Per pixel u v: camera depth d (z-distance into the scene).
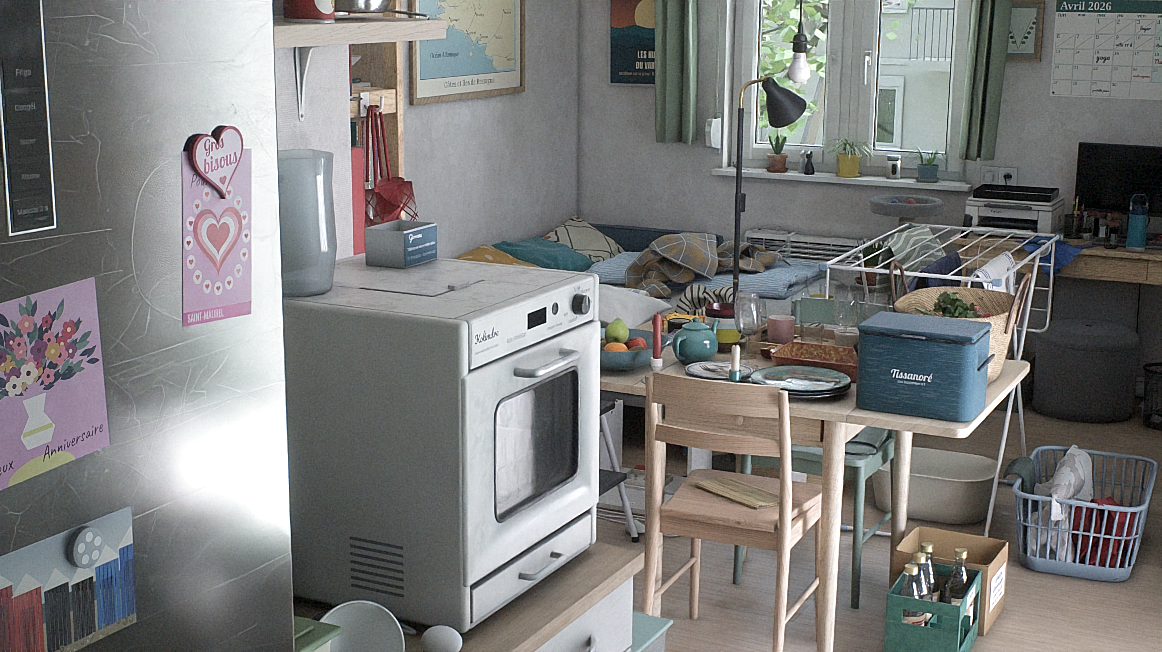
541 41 7.637
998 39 6.873
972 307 4.292
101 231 1.255
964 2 7.172
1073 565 4.892
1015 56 7.017
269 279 1.454
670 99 7.568
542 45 7.650
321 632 1.793
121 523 1.310
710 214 7.843
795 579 4.872
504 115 7.391
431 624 2.224
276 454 1.491
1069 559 4.920
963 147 6.982
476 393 2.151
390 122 3.058
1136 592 4.791
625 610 2.566
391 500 2.213
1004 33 6.892
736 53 7.735
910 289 4.947
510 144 7.471
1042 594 4.769
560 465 2.543
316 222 2.631
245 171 1.406
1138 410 6.833
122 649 1.328
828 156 7.601
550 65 7.745
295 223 2.579
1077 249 6.486
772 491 4.275
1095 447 6.284
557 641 2.350
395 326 2.154
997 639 4.440
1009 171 7.128
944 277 4.859
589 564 2.506
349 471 2.238
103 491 1.288
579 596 2.376
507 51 7.339
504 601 2.298
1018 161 7.111
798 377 4.253
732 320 4.579
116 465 1.298
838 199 7.528
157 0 1.284
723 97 7.694
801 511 4.160
